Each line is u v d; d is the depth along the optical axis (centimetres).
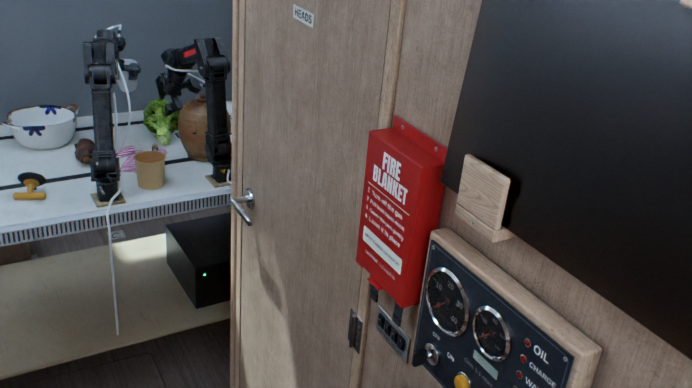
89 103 268.9
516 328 86.3
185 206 216.8
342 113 124.4
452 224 101.3
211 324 288.2
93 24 257.1
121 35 264.0
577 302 81.8
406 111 107.2
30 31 247.2
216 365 266.2
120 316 250.8
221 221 281.8
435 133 101.5
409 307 115.5
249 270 183.2
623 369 77.2
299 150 143.3
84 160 227.9
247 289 187.1
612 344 78.0
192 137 234.4
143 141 253.1
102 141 204.9
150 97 280.4
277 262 164.3
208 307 259.8
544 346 82.3
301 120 140.2
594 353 78.4
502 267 92.8
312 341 153.0
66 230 200.4
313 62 131.4
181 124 235.3
